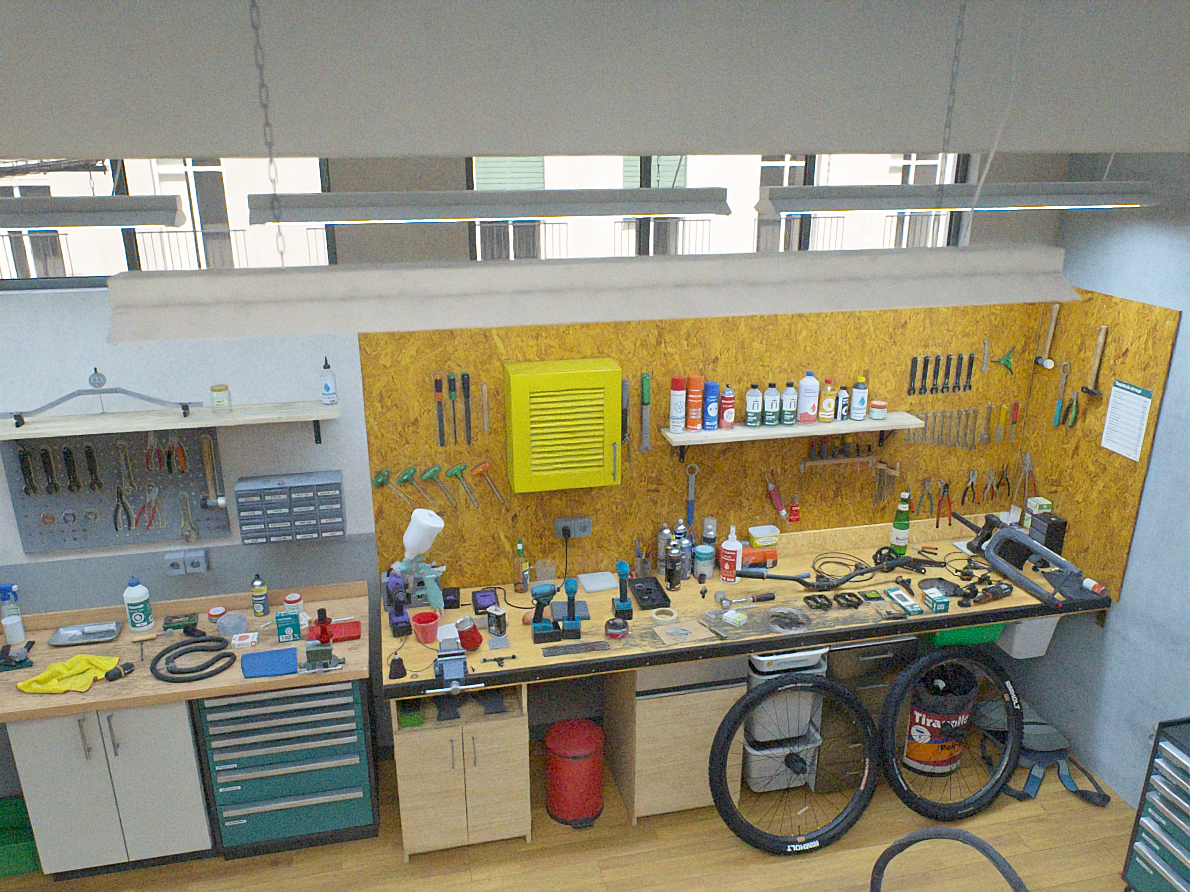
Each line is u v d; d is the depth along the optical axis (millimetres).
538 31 1528
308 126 1498
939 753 4159
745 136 1663
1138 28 1763
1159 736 3249
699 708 3768
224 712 3436
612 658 3585
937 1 1660
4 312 3349
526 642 3697
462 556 4072
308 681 3445
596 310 1435
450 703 3656
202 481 3694
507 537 4090
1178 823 3153
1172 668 3760
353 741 3597
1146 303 3729
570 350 3871
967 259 1598
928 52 1687
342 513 3735
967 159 4075
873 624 3830
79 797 3453
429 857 3749
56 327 3404
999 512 4646
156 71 1425
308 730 3537
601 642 3688
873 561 4385
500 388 3858
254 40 1441
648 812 3888
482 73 1530
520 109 1562
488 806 3694
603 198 3081
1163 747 3191
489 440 3922
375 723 4207
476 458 3936
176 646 3603
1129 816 3975
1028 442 4483
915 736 4177
